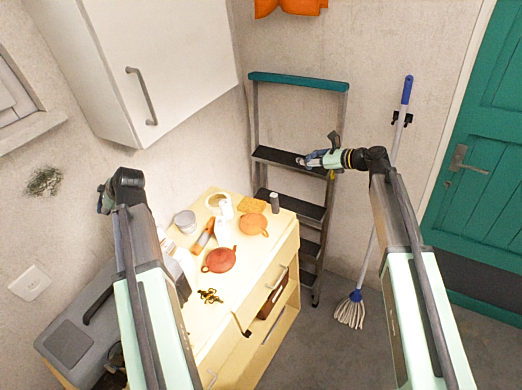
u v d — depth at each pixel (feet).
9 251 2.121
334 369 4.839
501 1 2.353
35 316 2.441
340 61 3.282
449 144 3.463
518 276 4.152
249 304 3.134
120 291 1.436
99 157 2.624
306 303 5.841
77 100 2.254
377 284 5.748
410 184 3.873
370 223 4.761
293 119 4.213
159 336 1.303
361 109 3.554
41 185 2.211
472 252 4.304
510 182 3.369
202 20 2.255
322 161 2.735
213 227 3.533
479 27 2.354
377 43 2.928
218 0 2.323
